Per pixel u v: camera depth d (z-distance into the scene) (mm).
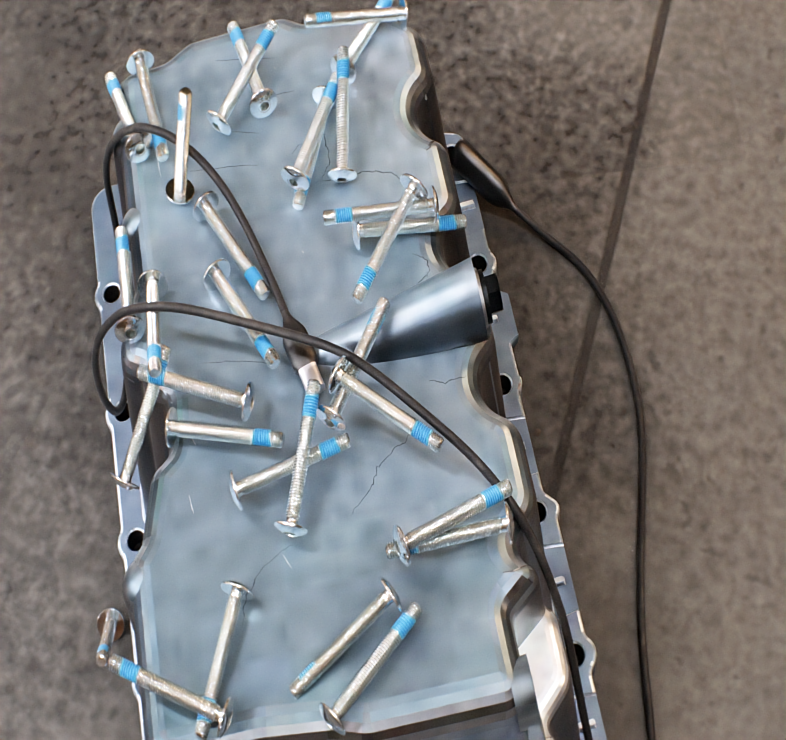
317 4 880
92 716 692
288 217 660
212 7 886
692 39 844
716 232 784
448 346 620
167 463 612
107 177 718
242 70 684
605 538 711
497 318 757
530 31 856
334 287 642
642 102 827
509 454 599
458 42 857
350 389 593
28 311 798
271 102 681
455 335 615
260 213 663
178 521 598
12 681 703
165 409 633
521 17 862
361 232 643
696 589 695
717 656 679
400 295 623
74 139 850
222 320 615
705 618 688
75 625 713
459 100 838
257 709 559
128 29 884
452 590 574
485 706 555
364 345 605
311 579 581
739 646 680
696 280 771
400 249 648
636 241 785
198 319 640
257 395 621
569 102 831
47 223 824
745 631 683
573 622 680
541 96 834
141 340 638
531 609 587
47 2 901
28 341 790
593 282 772
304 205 663
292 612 576
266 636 572
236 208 649
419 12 870
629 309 767
